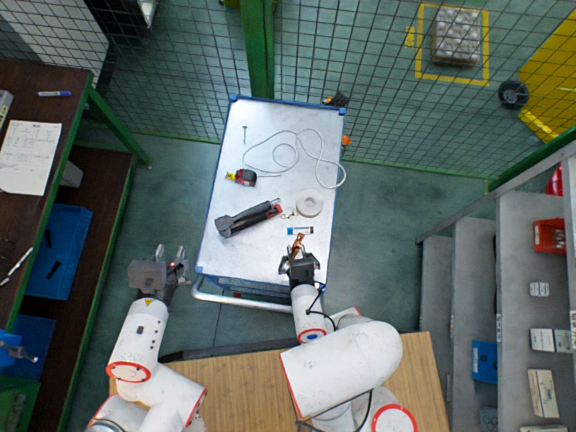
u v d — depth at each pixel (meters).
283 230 1.332
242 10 1.234
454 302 1.624
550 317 1.258
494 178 2.156
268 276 1.288
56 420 1.810
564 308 1.266
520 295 1.278
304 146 1.420
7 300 1.308
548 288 1.235
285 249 1.313
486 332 1.589
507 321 1.255
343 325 0.960
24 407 1.421
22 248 1.358
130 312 0.752
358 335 0.683
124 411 0.978
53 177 1.433
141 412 0.998
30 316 1.934
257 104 1.470
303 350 0.689
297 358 0.675
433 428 1.134
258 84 1.590
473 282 1.646
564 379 1.206
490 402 1.516
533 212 1.357
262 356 1.191
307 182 1.381
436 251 2.068
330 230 1.331
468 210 1.602
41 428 1.801
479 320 1.602
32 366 1.874
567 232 1.010
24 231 1.375
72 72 1.559
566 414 1.178
